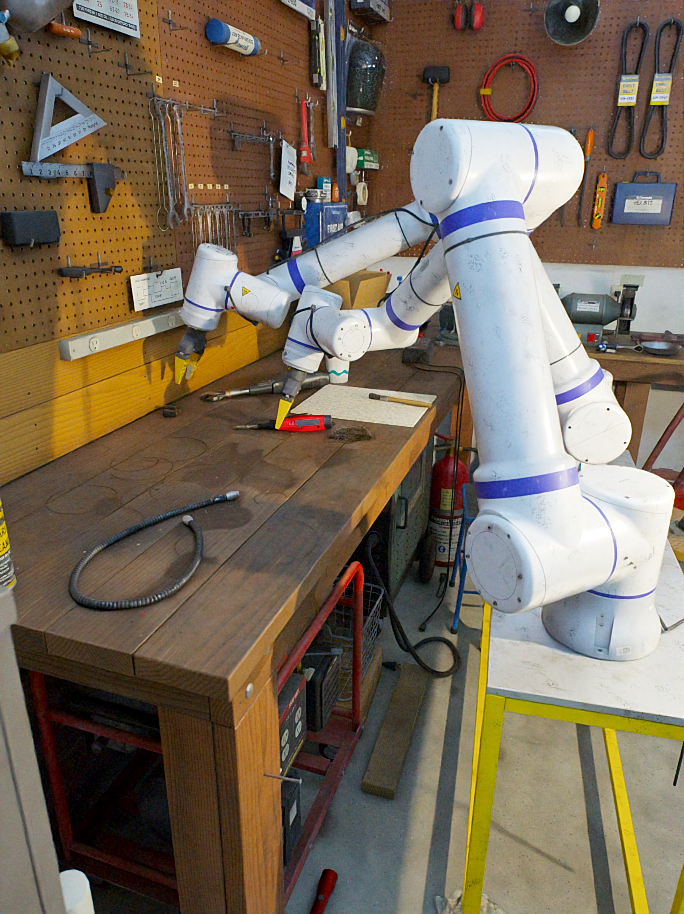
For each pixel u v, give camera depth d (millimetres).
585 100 2901
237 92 2055
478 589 1070
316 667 1610
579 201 3039
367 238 1678
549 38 2868
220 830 1023
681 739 1015
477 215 994
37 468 1500
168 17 1694
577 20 2753
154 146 1707
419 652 2383
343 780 1862
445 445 2783
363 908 1530
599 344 2827
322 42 2529
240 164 2127
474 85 3022
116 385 1687
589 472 1141
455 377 2223
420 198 1055
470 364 1034
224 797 990
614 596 1099
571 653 1137
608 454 1594
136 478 1423
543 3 2834
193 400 1954
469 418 2870
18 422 1400
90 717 1505
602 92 2871
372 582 2291
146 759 1791
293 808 1483
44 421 1469
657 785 1855
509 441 1003
